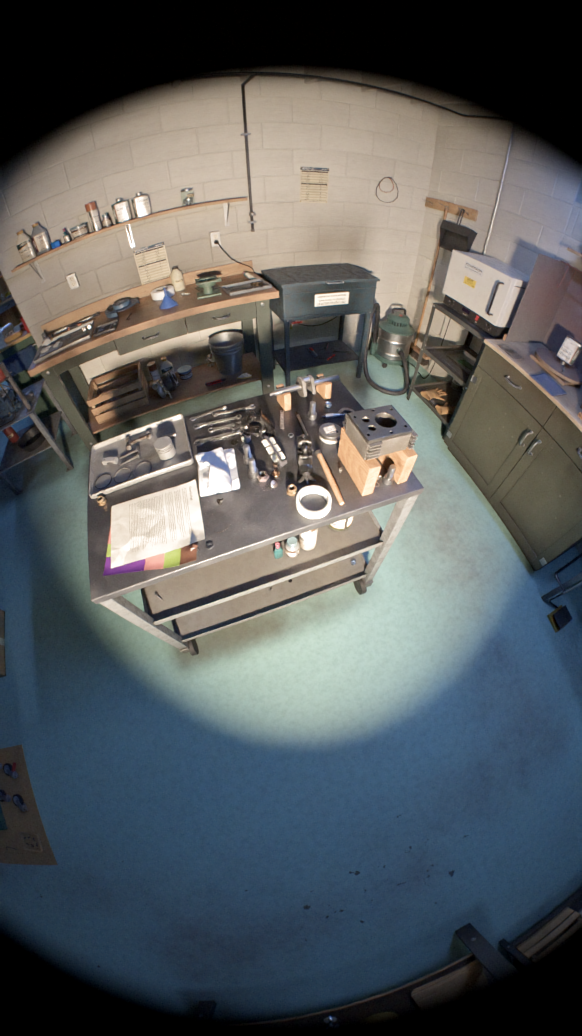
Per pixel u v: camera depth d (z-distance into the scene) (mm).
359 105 769
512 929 668
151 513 863
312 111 808
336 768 1240
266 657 1493
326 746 1291
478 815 1066
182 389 2160
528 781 1109
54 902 769
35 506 1973
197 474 930
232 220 1443
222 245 1586
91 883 884
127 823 1084
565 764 1113
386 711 1355
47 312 1462
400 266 2046
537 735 1219
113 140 687
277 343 2460
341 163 1192
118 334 1437
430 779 1185
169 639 1226
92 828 1047
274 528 835
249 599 1461
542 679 1357
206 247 1563
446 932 748
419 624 1547
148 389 2194
